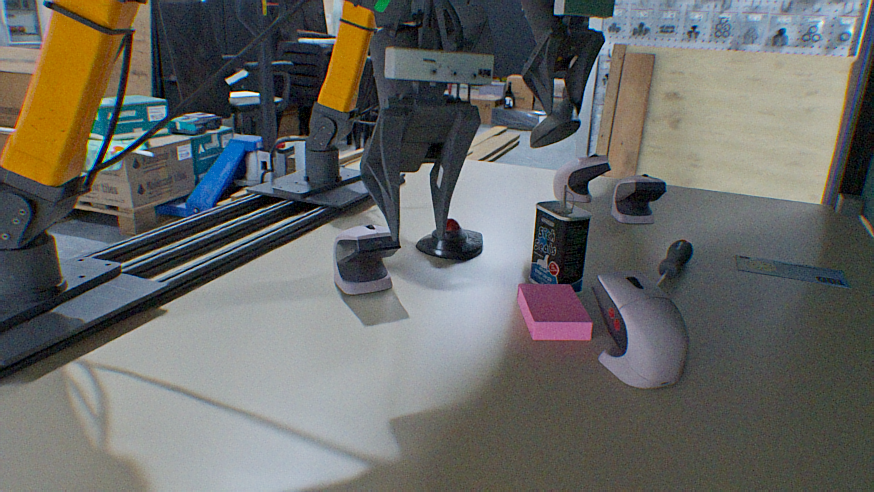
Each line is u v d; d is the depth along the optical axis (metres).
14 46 3.981
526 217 1.135
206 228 1.013
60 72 0.597
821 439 0.555
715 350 0.699
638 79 2.463
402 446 0.524
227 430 0.535
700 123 2.421
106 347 0.655
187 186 3.419
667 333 0.607
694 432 0.558
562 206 0.810
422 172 1.424
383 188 0.598
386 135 0.558
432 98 0.568
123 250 0.873
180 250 0.872
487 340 0.701
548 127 0.975
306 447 0.518
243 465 0.495
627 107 2.476
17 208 0.619
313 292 0.801
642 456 0.524
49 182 0.622
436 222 0.624
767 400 0.610
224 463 0.497
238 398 0.579
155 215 3.211
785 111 2.323
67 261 0.771
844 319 0.787
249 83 5.837
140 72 4.761
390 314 0.751
